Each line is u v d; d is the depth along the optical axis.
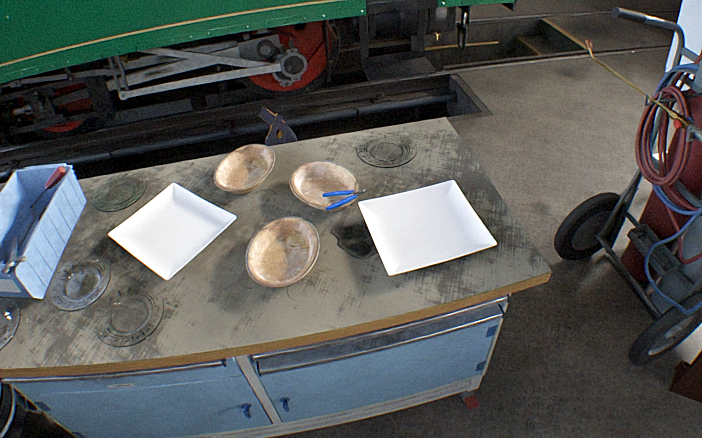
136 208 1.255
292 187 1.271
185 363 0.896
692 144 1.509
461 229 1.171
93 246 1.123
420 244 1.134
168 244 1.129
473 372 1.385
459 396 1.531
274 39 2.898
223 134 3.255
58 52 2.092
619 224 1.968
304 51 3.279
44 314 0.921
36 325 0.891
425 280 1.055
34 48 2.031
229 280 1.053
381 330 1.023
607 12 5.055
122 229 1.148
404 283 1.049
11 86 2.397
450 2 2.587
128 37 2.184
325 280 1.059
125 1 2.076
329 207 1.192
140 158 3.376
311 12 2.411
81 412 1.014
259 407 1.176
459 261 1.099
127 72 3.080
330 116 3.421
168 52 2.680
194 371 0.997
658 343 1.513
